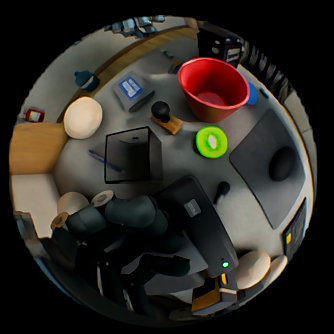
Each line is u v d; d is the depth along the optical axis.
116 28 0.065
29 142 0.175
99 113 0.240
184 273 0.057
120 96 0.253
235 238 0.216
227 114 0.159
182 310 0.222
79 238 0.053
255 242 0.202
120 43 0.889
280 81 0.137
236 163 0.214
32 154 0.211
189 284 0.111
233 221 0.219
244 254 0.192
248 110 0.206
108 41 0.736
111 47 0.880
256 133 0.201
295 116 0.560
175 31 0.939
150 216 0.055
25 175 0.211
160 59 0.248
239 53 0.128
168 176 0.248
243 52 0.179
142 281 0.063
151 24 0.068
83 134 0.234
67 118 0.198
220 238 0.110
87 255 0.055
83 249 0.056
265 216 0.199
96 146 0.288
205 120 0.214
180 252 0.110
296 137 0.167
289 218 0.175
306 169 0.155
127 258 0.070
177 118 0.221
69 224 0.051
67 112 0.197
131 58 1.084
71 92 1.118
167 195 0.123
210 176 0.230
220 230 0.112
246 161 0.209
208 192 0.231
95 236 0.066
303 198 0.157
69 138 0.318
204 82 0.194
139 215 0.053
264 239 0.196
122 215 0.055
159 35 0.998
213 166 0.228
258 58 0.148
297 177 0.168
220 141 0.192
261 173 0.201
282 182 0.185
